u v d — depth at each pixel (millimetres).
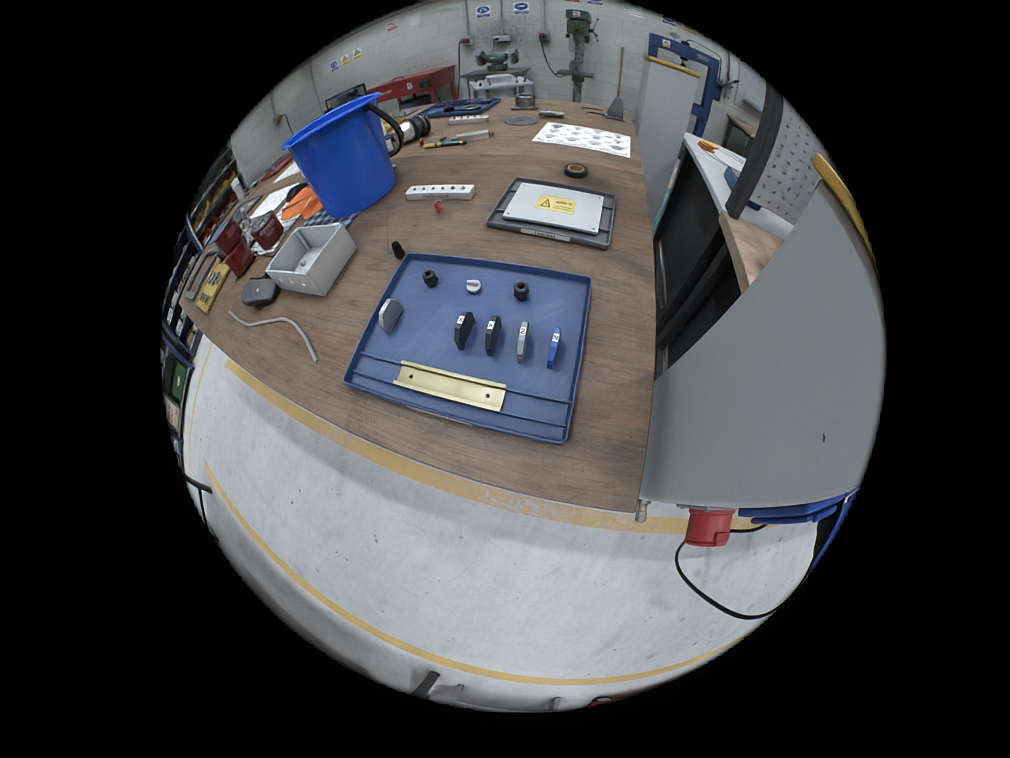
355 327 410
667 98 655
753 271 478
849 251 62
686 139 829
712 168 706
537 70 1942
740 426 176
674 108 684
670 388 350
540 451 324
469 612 831
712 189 635
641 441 323
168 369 934
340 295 442
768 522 117
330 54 1189
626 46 1371
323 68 1451
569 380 358
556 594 874
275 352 395
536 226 489
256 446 1131
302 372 376
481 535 1008
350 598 797
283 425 1206
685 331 969
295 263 486
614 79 1837
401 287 436
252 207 760
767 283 165
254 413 1228
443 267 450
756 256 501
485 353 378
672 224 1255
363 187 510
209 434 1112
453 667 639
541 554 966
